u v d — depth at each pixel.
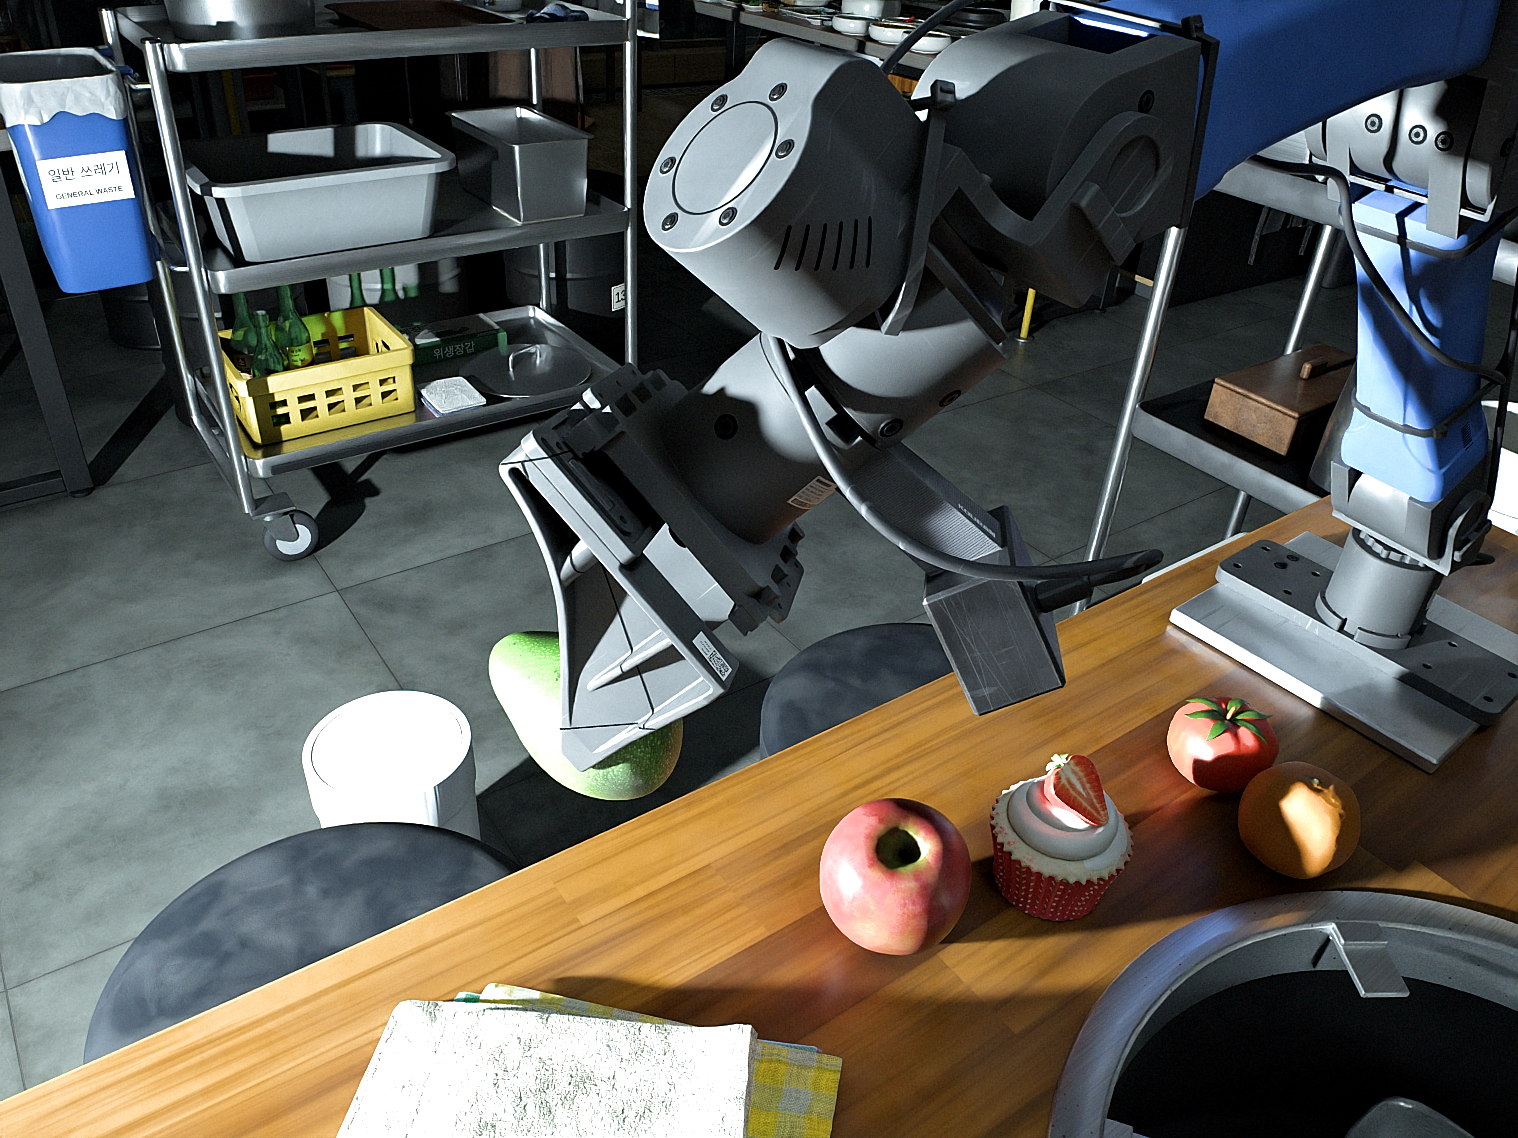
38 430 2.374
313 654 1.793
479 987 0.484
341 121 4.964
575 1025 0.452
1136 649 0.722
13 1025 1.206
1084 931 0.529
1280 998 0.570
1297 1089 0.620
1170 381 2.956
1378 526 0.662
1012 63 0.332
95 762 1.558
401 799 1.168
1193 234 3.336
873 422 0.346
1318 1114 0.627
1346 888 0.559
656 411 0.377
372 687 1.734
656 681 0.376
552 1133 0.413
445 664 1.792
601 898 0.529
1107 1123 0.443
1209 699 0.616
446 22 1.918
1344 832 0.537
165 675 1.726
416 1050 0.449
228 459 2.018
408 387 2.069
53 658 1.742
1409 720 0.658
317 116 5.027
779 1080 0.445
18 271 1.896
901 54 0.435
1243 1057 0.600
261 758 1.588
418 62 2.752
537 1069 0.434
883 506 0.368
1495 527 0.891
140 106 4.140
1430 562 0.665
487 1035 0.447
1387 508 0.648
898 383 0.338
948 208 0.346
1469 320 0.541
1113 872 0.512
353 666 1.774
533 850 1.479
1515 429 1.234
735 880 0.544
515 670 0.422
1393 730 0.650
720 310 3.190
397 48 1.669
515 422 2.525
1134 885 0.554
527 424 2.520
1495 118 0.423
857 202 0.290
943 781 0.610
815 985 0.496
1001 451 2.544
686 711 0.361
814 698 1.086
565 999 0.474
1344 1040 0.591
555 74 2.681
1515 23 0.400
